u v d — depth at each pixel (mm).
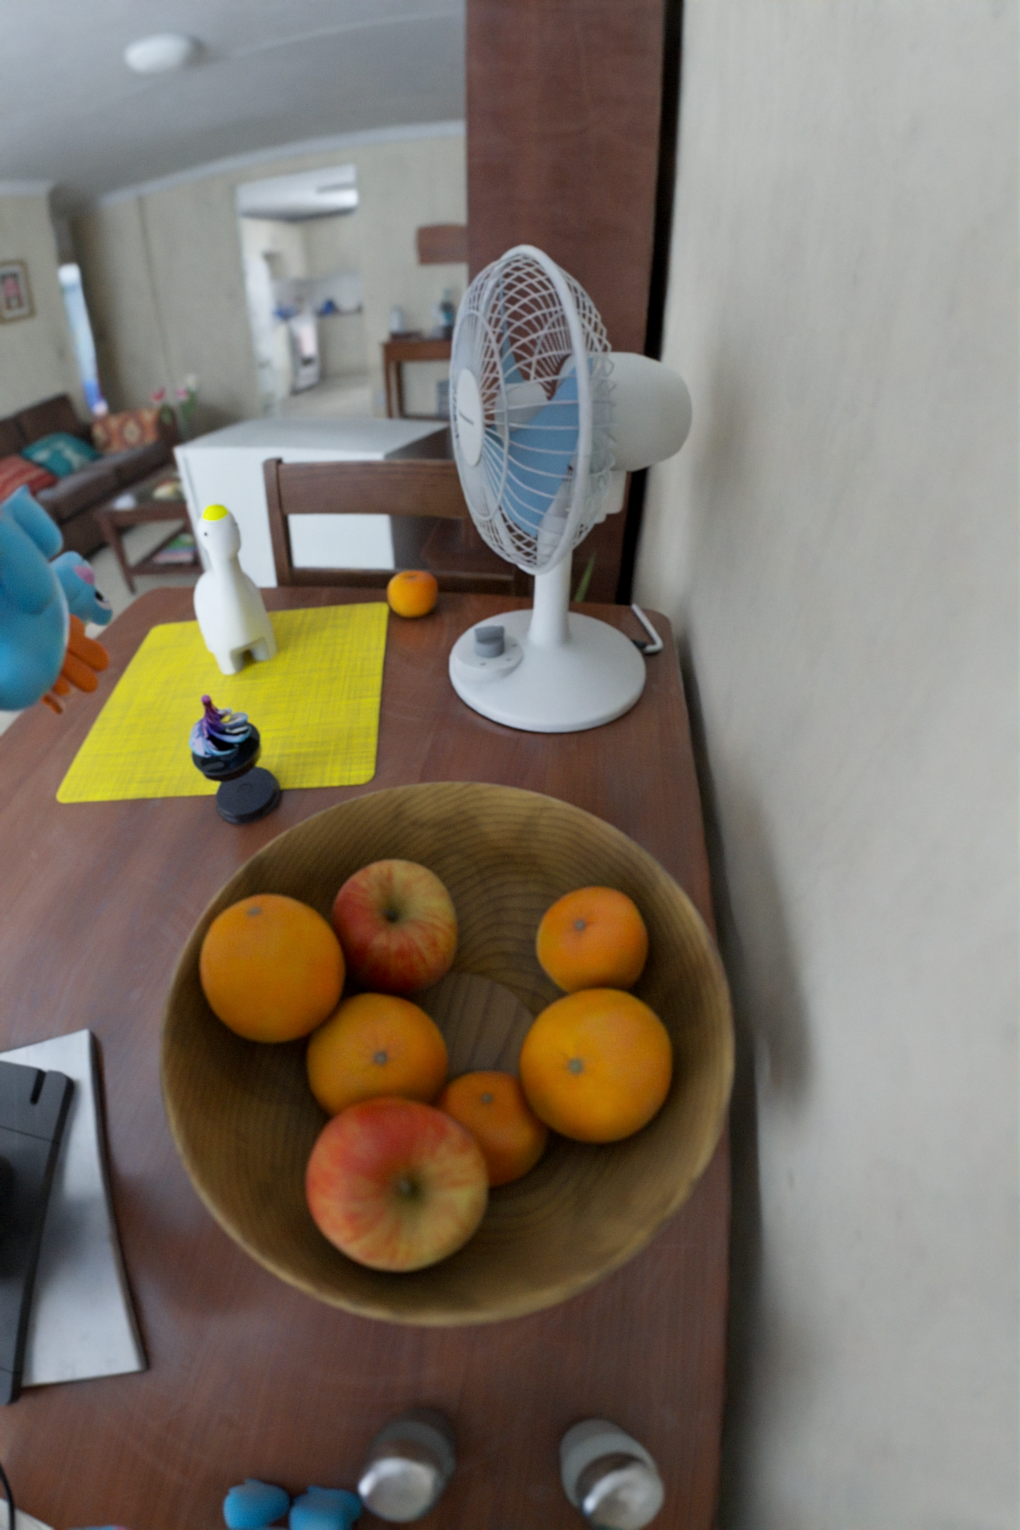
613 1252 185
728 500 531
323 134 2622
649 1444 170
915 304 186
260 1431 169
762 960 352
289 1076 290
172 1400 173
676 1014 289
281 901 281
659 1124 250
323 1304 225
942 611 193
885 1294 141
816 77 218
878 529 244
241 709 578
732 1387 216
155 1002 349
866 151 192
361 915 302
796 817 331
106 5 739
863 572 261
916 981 186
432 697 593
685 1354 205
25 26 668
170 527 3033
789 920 320
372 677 616
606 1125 228
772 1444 156
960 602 180
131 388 4024
